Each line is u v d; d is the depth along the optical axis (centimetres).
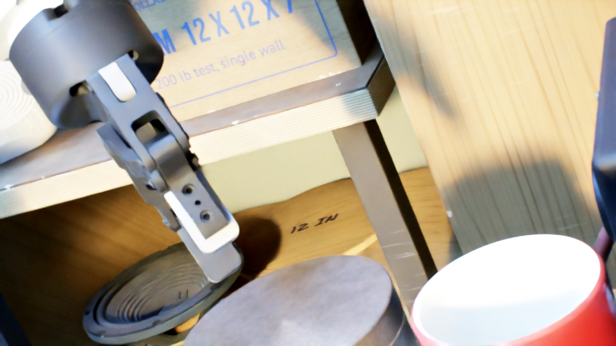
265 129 112.8
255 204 206.5
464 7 99.9
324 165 197.6
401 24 102.6
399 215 116.6
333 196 184.3
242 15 114.2
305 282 55.3
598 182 63.9
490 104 103.9
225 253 59.9
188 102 121.1
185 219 51.6
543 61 100.2
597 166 63.3
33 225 161.6
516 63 101.1
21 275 156.6
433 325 44.0
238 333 53.2
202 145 116.2
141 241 186.7
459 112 105.3
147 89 50.9
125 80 51.0
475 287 45.6
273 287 56.2
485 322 46.1
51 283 162.3
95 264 173.3
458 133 106.4
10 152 137.5
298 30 113.3
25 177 128.0
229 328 54.0
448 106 105.3
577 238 108.2
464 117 105.4
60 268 165.0
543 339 38.1
